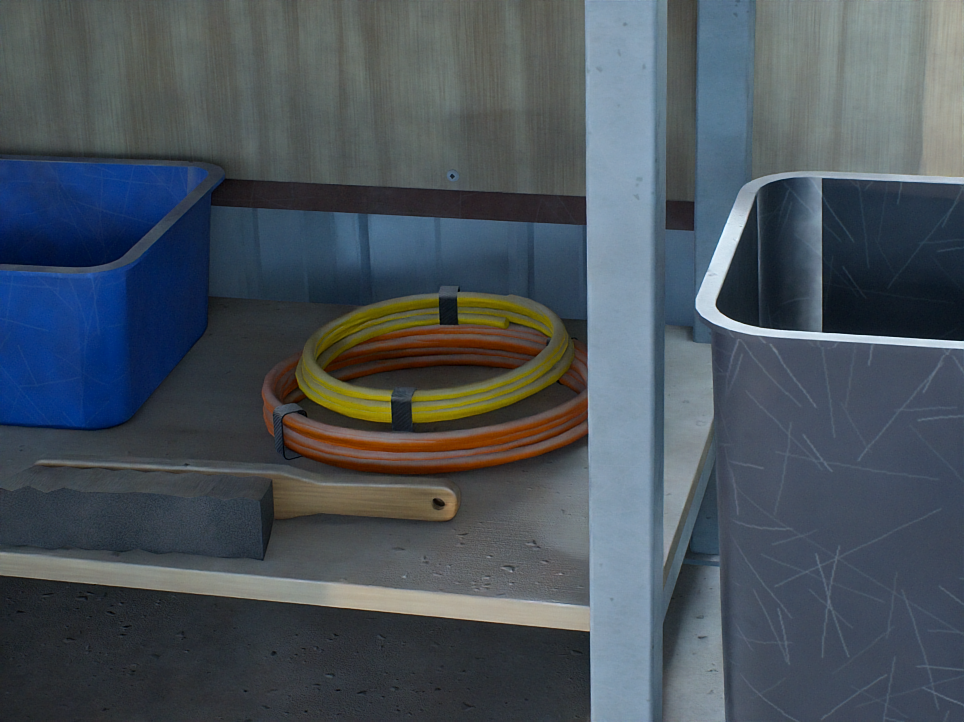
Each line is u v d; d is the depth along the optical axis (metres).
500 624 1.861
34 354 1.706
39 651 1.839
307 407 1.769
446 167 1.943
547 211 1.960
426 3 1.887
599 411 1.377
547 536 1.539
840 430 1.114
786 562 1.155
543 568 1.494
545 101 1.896
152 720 1.730
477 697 1.750
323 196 2.008
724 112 1.792
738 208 1.287
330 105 1.947
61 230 1.953
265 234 2.263
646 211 1.316
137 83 1.984
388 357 1.837
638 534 1.405
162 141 2.001
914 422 1.102
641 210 1.317
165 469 1.573
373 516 1.558
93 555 1.531
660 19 1.282
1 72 2.013
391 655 1.816
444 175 1.947
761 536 1.154
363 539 1.542
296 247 2.260
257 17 1.930
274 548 1.533
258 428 1.731
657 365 1.367
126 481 1.546
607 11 1.273
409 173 1.954
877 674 1.172
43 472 1.571
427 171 1.949
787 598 1.165
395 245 2.232
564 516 1.568
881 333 1.368
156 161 1.924
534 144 1.914
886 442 1.111
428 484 1.544
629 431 1.378
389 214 1.999
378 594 1.476
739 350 1.114
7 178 1.948
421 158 1.946
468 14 1.882
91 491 1.521
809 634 1.171
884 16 1.796
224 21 1.940
